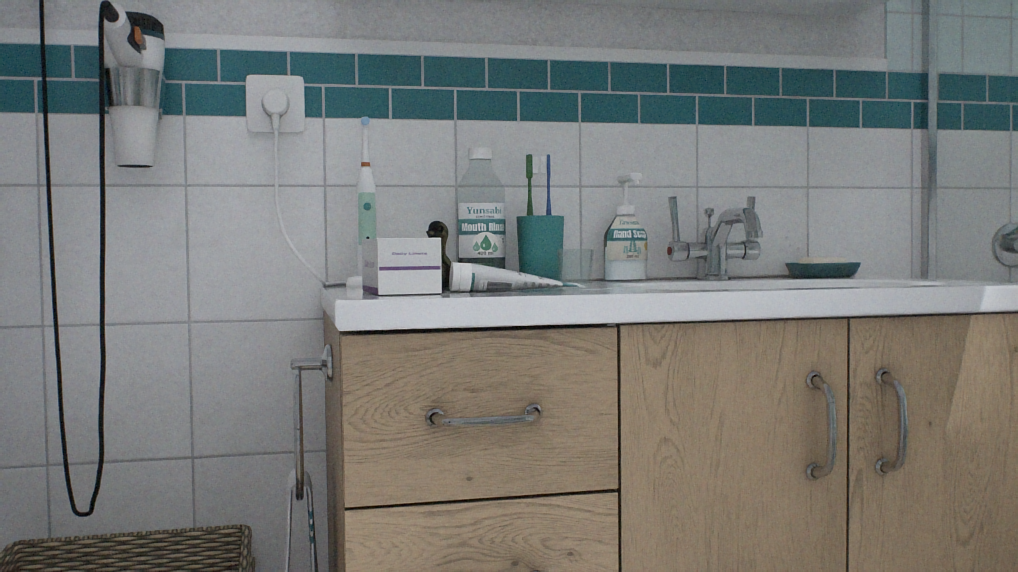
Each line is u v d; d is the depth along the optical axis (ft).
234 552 4.665
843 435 3.834
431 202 4.917
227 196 4.697
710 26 5.242
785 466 3.783
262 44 4.707
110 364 4.607
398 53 4.853
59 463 4.573
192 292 4.678
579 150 5.078
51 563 4.471
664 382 3.658
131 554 4.554
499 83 4.972
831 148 5.399
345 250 4.831
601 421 3.609
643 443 3.649
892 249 5.507
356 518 3.422
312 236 4.793
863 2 5.099
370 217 4.561
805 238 5.384
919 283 4.548
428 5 4.903
